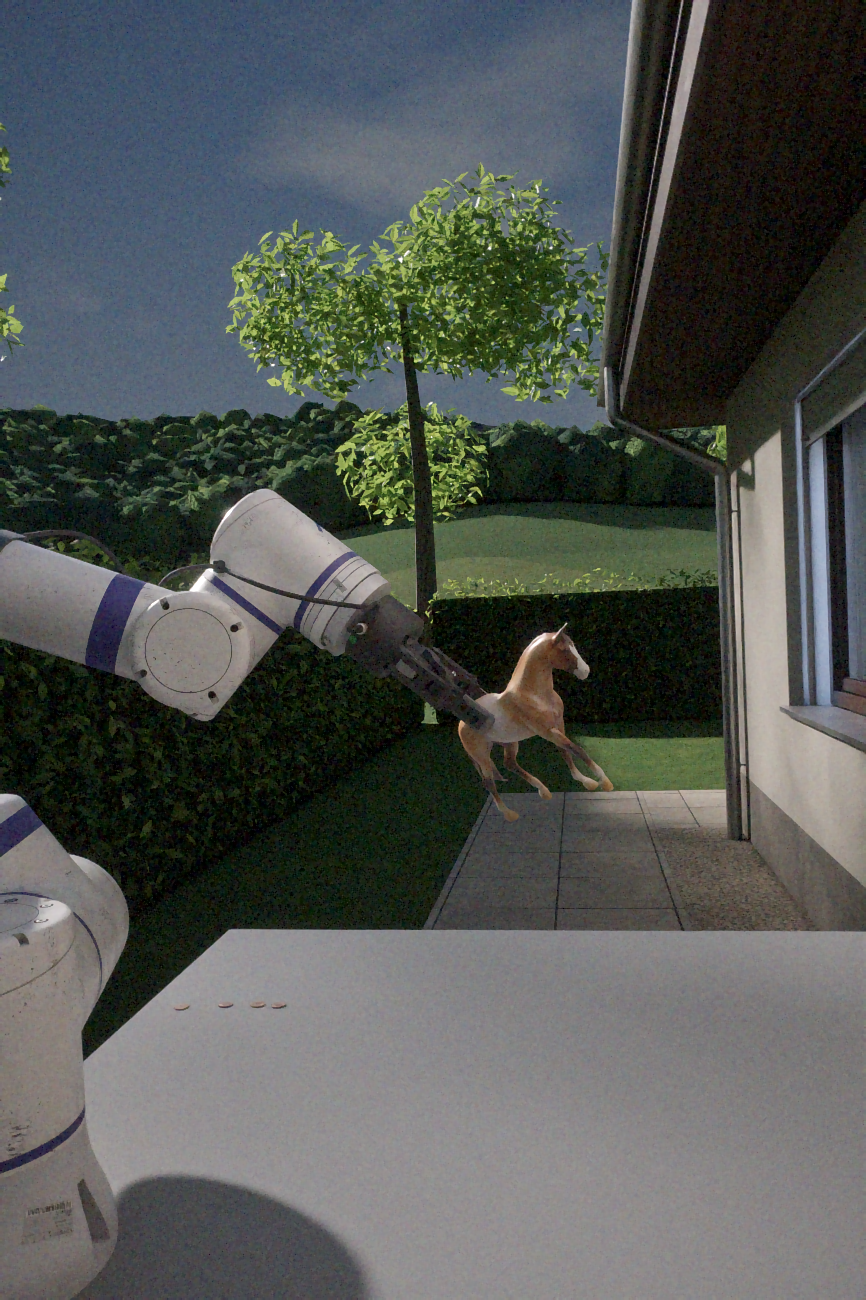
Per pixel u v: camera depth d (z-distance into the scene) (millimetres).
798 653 4127
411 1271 759
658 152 2944
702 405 5562
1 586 792
